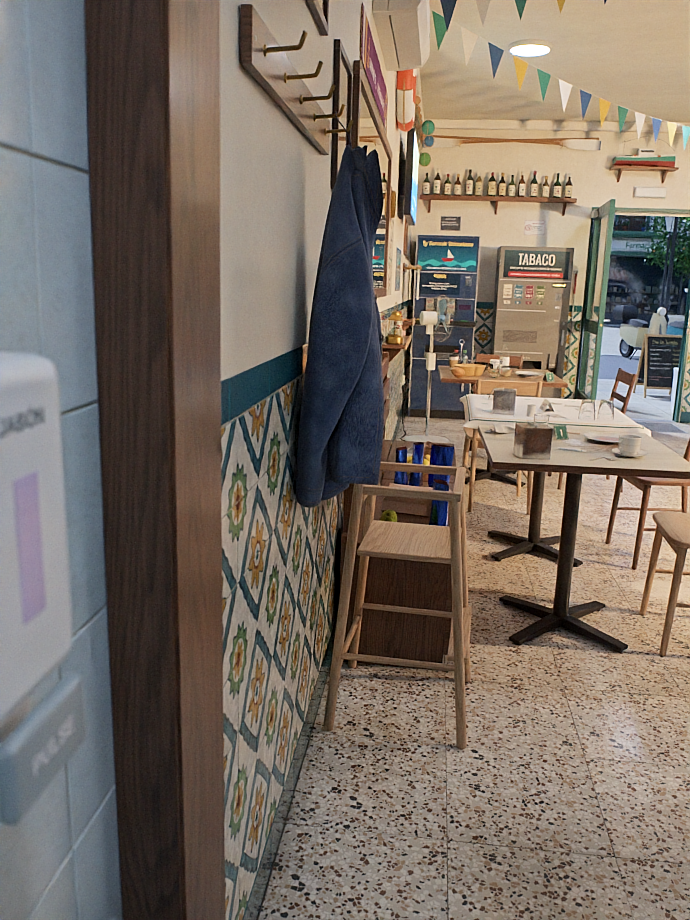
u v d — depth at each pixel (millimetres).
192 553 770
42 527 418
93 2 619
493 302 7931
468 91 6447
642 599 3161
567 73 5795
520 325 7487
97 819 743
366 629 2668
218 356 824
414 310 7564
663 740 2281
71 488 654
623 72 5706
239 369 1201
